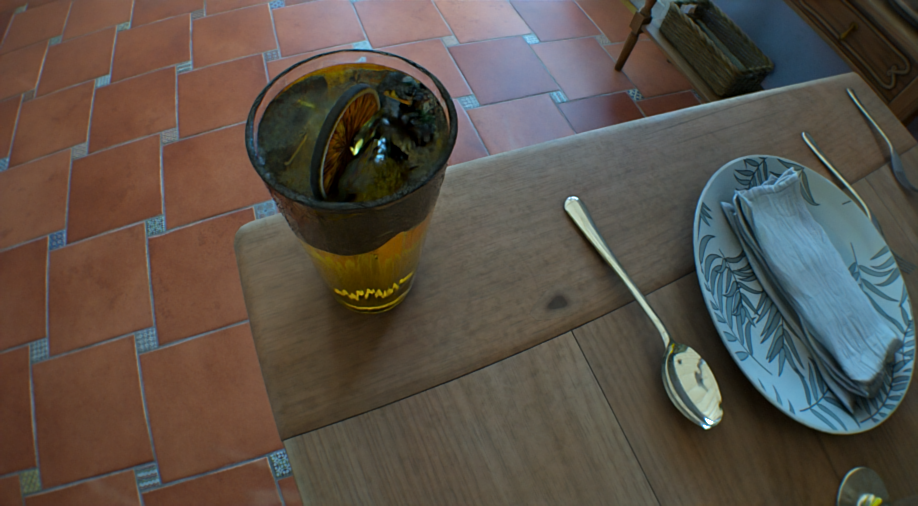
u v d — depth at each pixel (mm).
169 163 1176
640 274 345
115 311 937
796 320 334
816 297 329
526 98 1525
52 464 722
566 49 1710
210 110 1296
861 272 377
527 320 312
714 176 381
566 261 341
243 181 1189
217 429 860
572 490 256
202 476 801
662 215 379
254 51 1457
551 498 252
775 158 412
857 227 396
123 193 1100
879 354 309
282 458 858
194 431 845
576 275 336
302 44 1505
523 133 1439
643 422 285
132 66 1344
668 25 1487
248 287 290
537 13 1810
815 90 544
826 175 453
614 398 291
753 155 407
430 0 1745
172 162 1180
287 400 257
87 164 1123
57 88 1244
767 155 412
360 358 280
